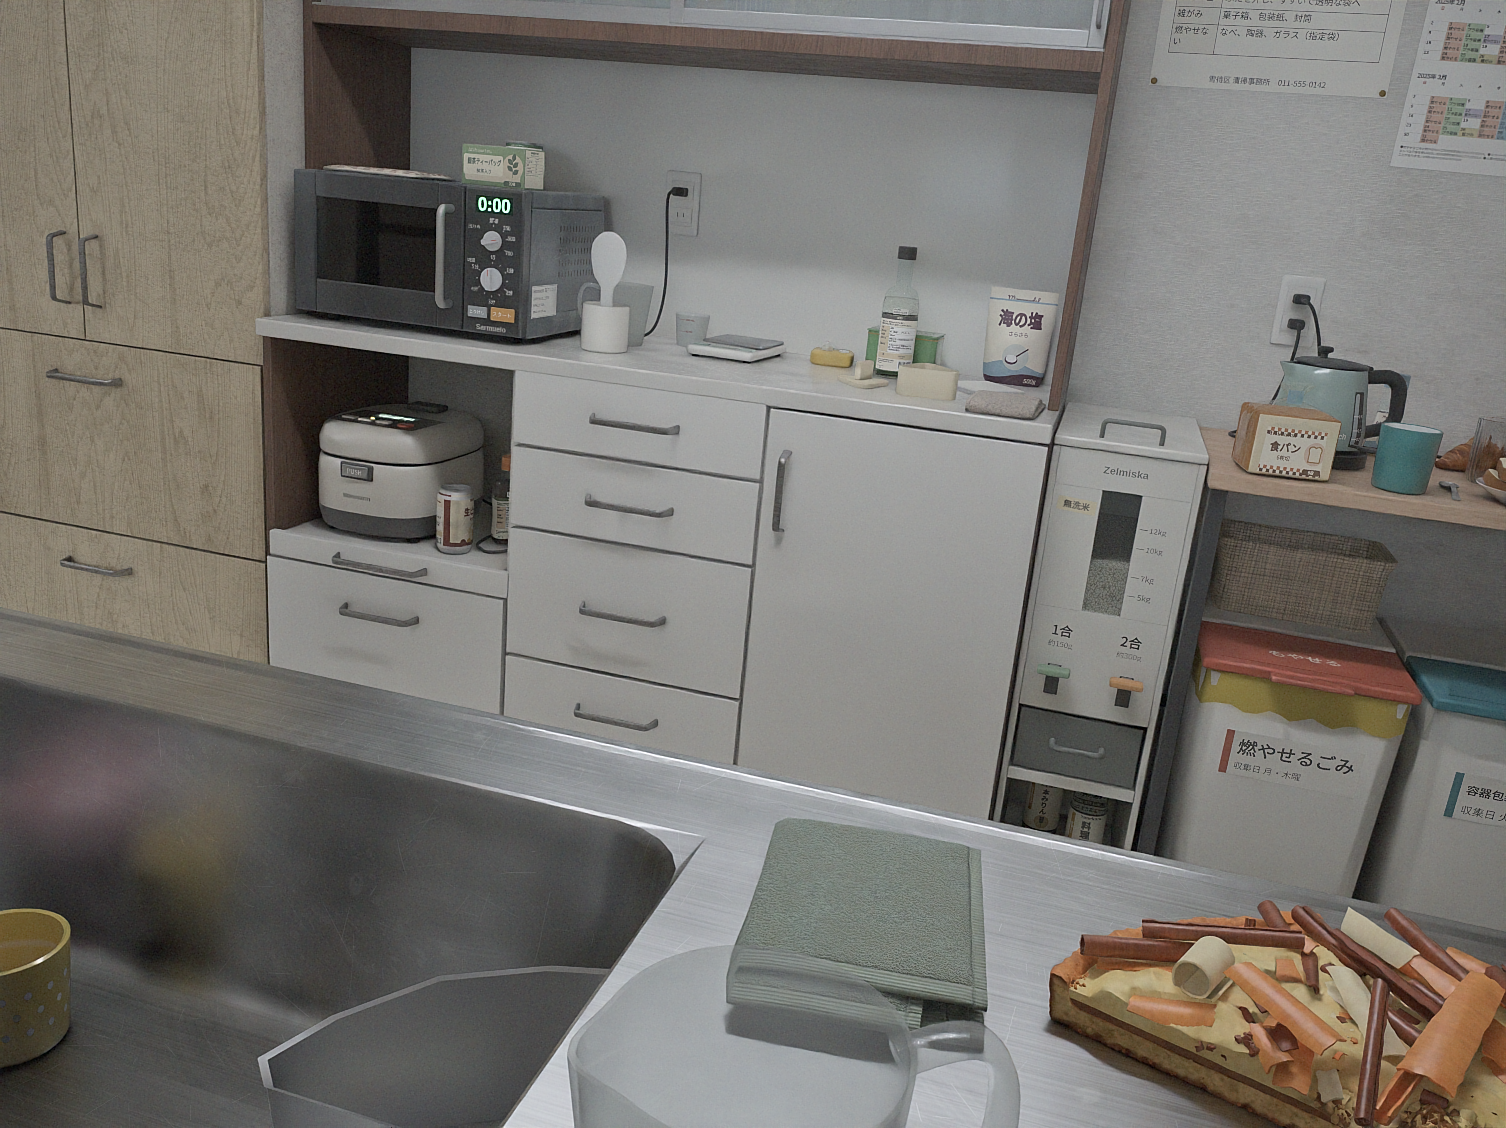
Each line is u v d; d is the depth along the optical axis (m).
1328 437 1.785
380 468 2.250
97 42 2.174
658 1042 0.512
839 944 0.556
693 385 1.987
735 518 2.025
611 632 2.144
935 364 2.055
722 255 2.405
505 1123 0.461
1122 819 2.189
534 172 2.182
